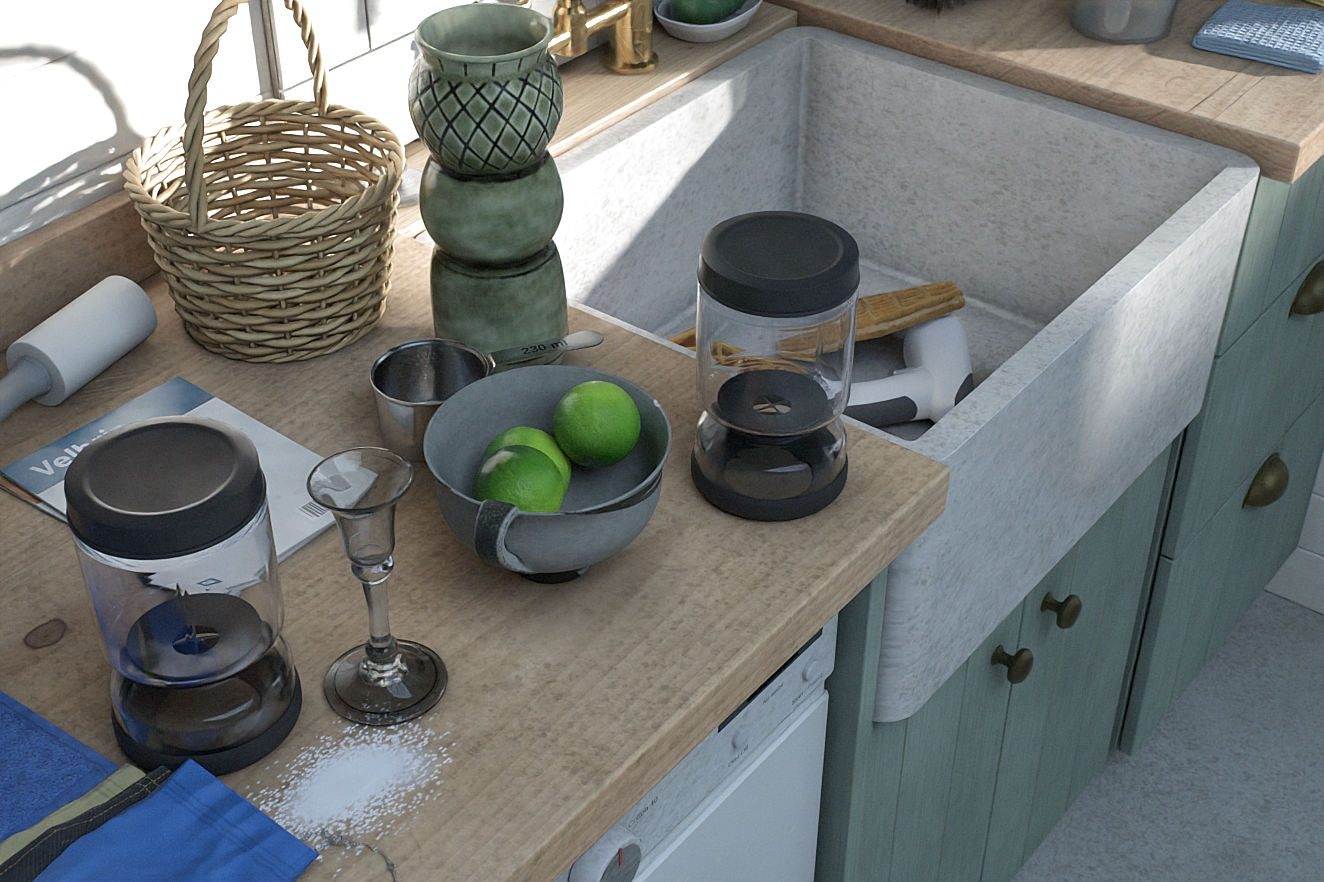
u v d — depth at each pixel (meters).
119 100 1.369
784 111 1.870
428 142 1.201
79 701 1.047
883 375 1.765
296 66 1.479
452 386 1.278
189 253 1.264
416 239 1.516
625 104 1.700
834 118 1.876
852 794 1.414
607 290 1.728
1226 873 2.127
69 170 1.356
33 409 1.282
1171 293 1.540
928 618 1.368
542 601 1.117
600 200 1.667
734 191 1.847
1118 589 1.894
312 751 1.015
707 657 1.076
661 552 1.155
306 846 0.951
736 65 1.793
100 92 1.353
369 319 1.352
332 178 1.411
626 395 1.115
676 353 1.340
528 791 0.990
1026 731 1.817
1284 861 2.142
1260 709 2.345
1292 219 1.824
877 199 1.889
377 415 1.276
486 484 1.054
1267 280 1.835
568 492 1.158
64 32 1.309
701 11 1.794
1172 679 2.149
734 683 1.079
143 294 1.325
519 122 1.177
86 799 0.976
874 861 1.591
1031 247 1.797
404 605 1.114
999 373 1.355
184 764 0.979
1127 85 1.709
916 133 1.821
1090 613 1.844
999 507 1.399
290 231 1.244
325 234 1.265
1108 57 1.759
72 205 1.370
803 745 1.357
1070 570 1.735
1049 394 1.391
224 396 1.295
